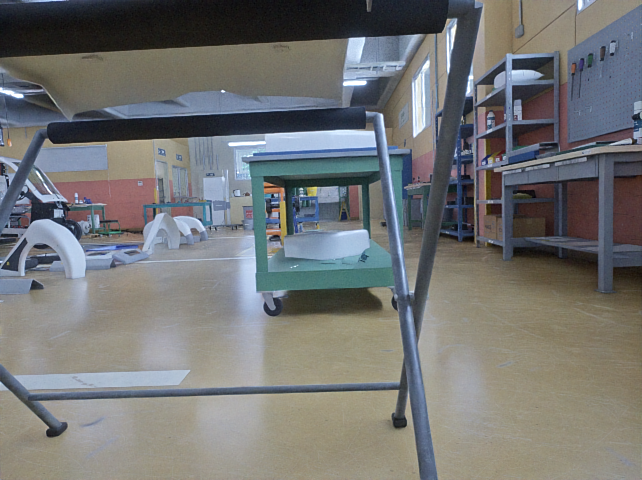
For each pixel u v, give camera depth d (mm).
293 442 1053
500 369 1439
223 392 1013
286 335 1918
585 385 1293
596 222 3463
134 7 447
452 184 6233
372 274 2178
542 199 3995
